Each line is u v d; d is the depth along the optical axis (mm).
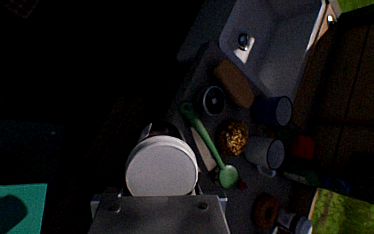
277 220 659
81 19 1114
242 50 865
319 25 824
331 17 842
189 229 137
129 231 133
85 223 719
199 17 723
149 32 1344
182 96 461
